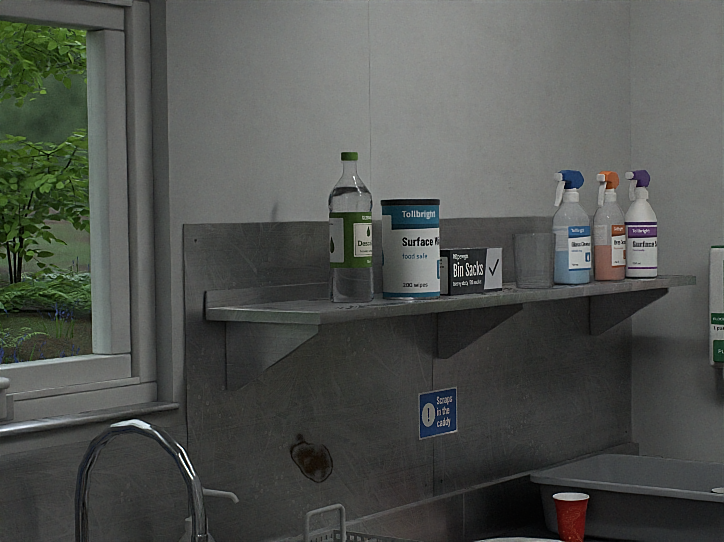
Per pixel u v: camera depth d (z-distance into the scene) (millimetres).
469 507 3413
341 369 3071
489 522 3481
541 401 3708
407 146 3250
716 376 3956
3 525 2385
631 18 4057
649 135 4040
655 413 4062
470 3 3439
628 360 4071
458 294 3055
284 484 2932
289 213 2939
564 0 3779
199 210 2737
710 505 3268
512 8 3583
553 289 3226
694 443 3999
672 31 3990
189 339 2716
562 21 3772
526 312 3646
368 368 3143
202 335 2742
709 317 3865
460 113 3412
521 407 3633
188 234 2710
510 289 3242
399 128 3226
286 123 2928
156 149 2689
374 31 3148
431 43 3317
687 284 3748
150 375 2693
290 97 2937
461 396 3424
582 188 3864
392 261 2909
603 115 3949
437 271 2927
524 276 3620
